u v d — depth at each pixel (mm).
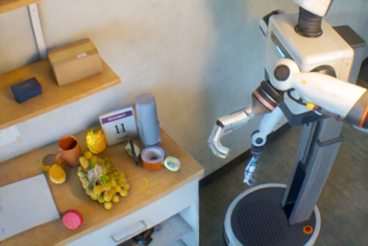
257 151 1511
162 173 1161
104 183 1011
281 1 1882
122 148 1267
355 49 1057
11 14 1009
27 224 911
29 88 927
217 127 742
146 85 1486
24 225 907
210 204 1977
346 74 987
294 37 1028
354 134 2431
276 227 1535
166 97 1588
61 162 1180
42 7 1074
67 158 1136
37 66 1082
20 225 905
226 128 723
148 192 1082
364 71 3171
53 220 938
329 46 977
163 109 1605
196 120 1790
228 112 1946
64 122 1281
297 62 968
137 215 1056
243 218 1609
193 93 1696
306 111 1023
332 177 2084
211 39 1636
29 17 1055
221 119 744
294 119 1034
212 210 1933
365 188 1949
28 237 875
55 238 882
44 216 947
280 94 719
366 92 619
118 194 1068
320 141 1237
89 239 953
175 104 1644
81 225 937
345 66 971
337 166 2167
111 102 1398
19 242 859
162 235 1391
